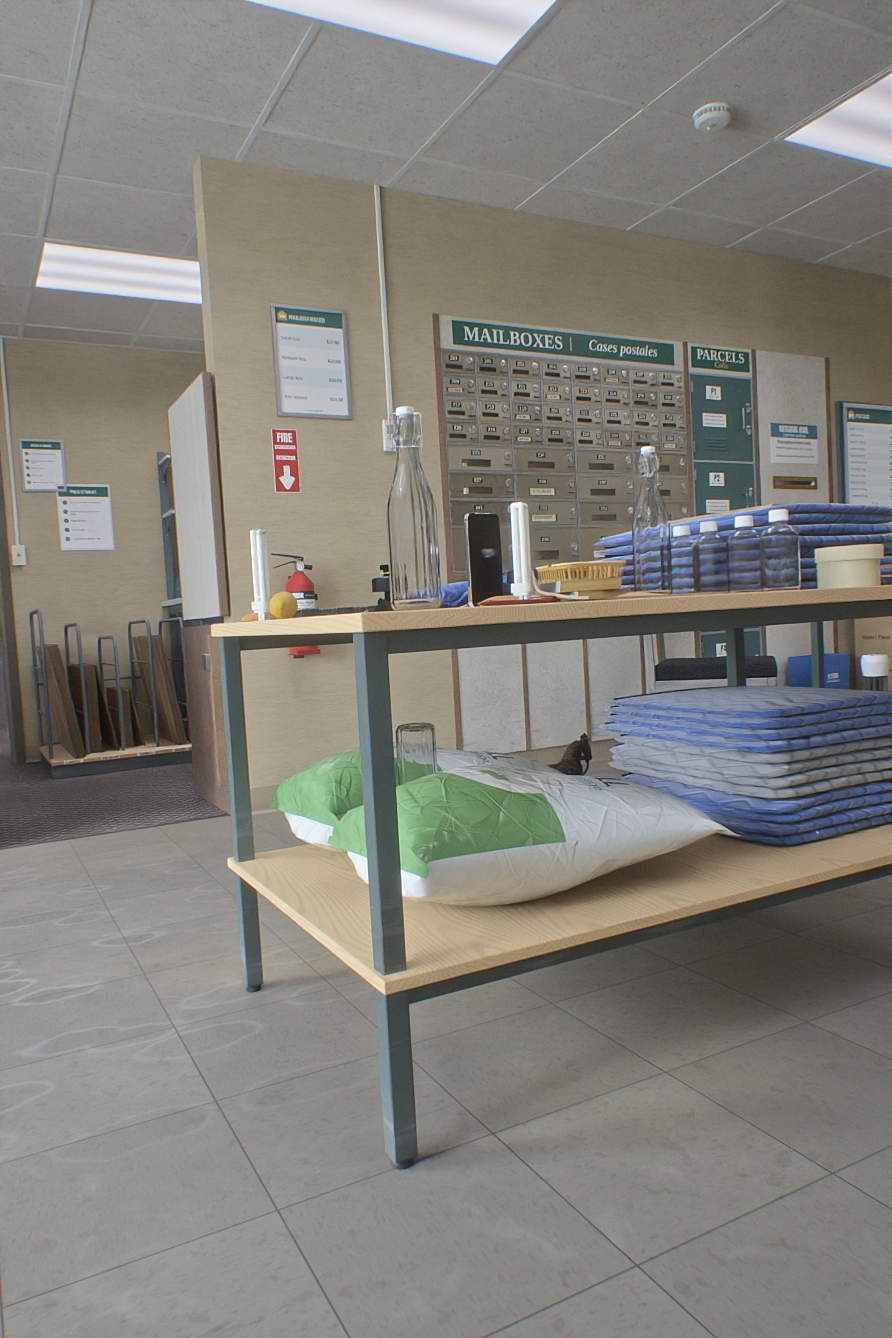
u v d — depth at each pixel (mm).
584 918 1352
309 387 3599
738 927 2019
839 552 1612
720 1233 1045
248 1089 1432
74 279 4497
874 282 5075
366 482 3723
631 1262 1007
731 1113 1289
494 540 1598
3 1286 1026
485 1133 1274
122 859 2945
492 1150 1232
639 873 1564
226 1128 1324
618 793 1443
